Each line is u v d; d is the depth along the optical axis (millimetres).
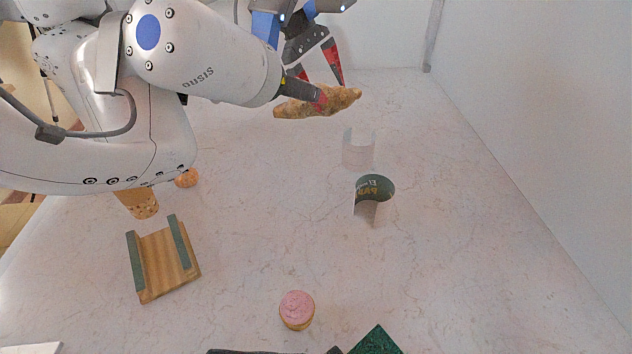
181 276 585
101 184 226
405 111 1015
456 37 1002
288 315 499
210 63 240
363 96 1086
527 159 724
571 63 592
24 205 1510
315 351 503
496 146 836
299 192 756
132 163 228
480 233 668
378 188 705
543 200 684
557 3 614
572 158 604
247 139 910
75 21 686
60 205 729
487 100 861
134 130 245
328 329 527
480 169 813
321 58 1194
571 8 584
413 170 812
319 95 398
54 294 573
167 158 252
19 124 175
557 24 618
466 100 968
